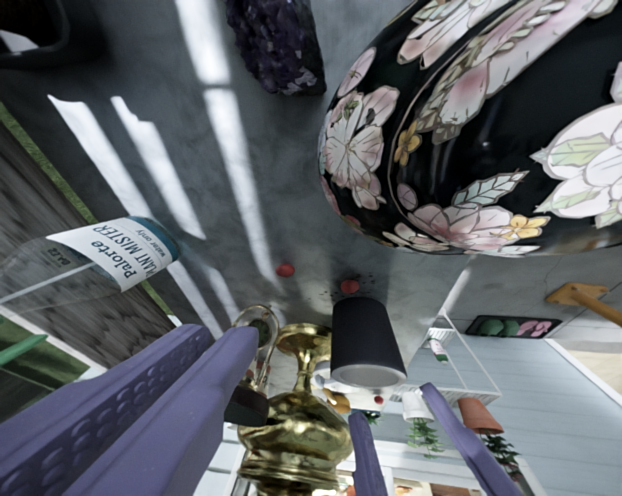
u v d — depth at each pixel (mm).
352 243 220
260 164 177
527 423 1102
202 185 196
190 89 149
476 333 1645
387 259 229
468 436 110
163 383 60
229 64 138
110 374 51
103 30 134
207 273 277
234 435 1085
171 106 157
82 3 118
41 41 138
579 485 889
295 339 319
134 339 301
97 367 262
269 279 271
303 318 321
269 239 229
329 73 135
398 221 77
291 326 330
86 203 224
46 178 205
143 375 53
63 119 171
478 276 1282
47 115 170
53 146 187
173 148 177
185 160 182
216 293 303
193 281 291
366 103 60
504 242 50
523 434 1057
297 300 293
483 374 1359
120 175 198
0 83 159
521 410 1158
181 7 123
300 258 242
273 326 346
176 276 288
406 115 54
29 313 196
